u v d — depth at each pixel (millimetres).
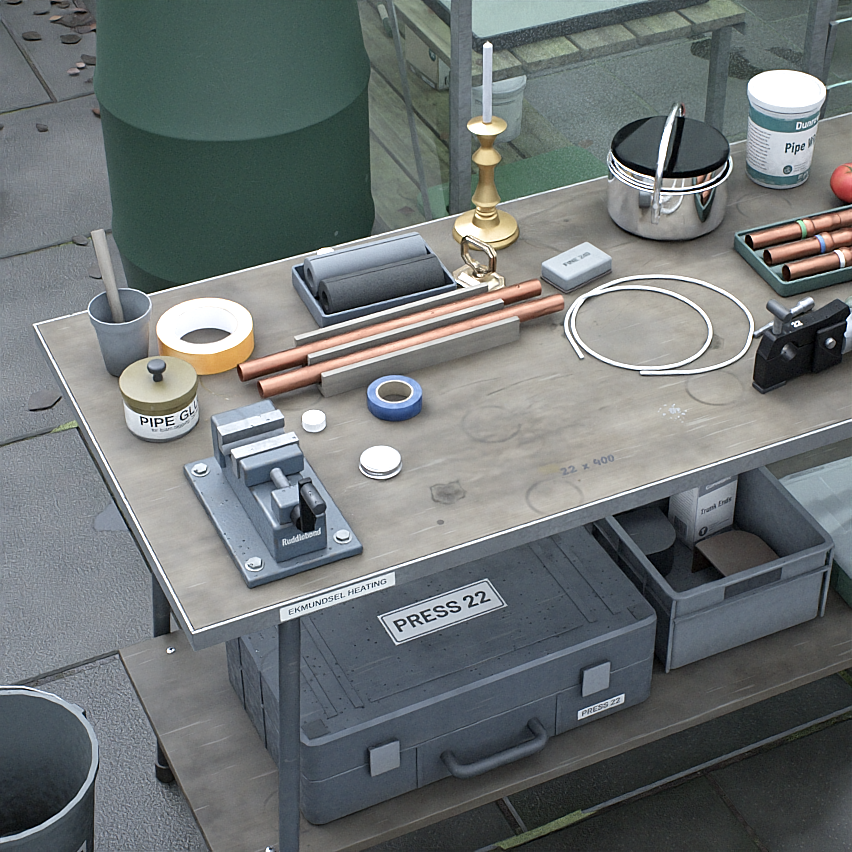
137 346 2228
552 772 2428
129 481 2102
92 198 4121
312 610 1967
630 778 2806
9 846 2413
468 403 2207
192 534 2031
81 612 3099
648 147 2462
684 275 2413
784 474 2885
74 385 2243
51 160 4251
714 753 2843
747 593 2532
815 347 2212
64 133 4347
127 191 2822
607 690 2462
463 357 2279
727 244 2470
